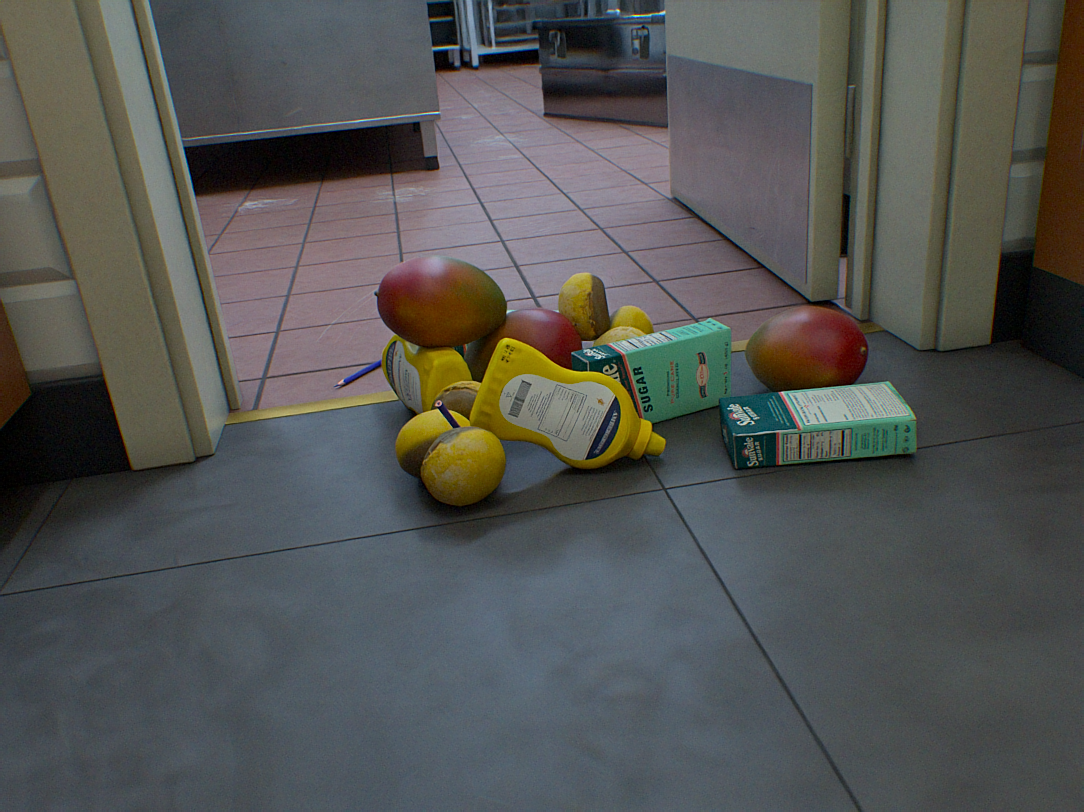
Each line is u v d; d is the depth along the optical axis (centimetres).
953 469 87.0
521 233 188.6
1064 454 87.8
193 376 99.8
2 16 82.9
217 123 254.1
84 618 76.6
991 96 101.3
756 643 66.8
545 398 88.8
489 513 86.7
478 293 100.2
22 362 96.2
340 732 61.9
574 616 71.3
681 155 193.0
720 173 167.1
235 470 99.6
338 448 102.5
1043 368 106.1
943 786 53.7
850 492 84.7
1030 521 77.9
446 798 56.0
